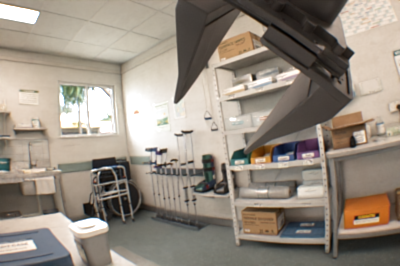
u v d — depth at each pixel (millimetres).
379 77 1558
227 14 150
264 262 1432
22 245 386
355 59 1712
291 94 148
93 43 3027
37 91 2775
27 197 2238
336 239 1214
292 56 110
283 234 1604
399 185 1308
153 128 3339
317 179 1719
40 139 2643
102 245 542
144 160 3403
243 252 1676
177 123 3030
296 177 1963
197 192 2394
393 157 1395
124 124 3833
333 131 1464
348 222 1236
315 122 119
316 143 1802
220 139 2576
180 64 149
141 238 2206
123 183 3158
